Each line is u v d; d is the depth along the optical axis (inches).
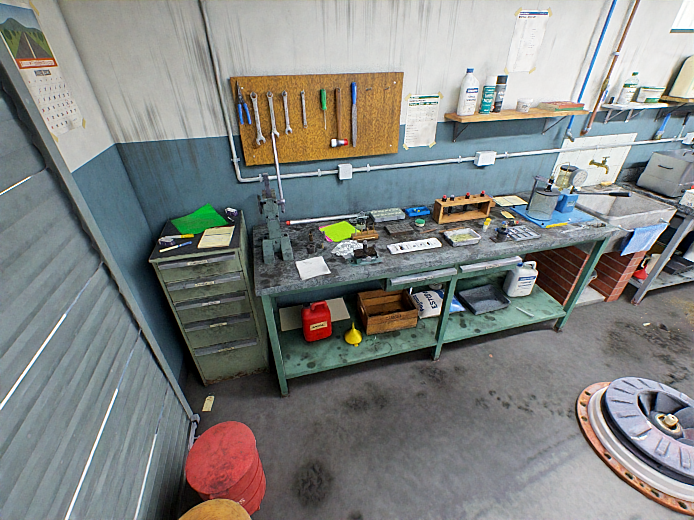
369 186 81.58
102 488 39.47
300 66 63.41
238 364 79.12
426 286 101.13
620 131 92.74
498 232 70.22
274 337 66.05
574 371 83.01
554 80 78.89
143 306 63.99
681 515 57.27
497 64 73.18
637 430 61.72
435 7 63.89
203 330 70.56
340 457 66.11
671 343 90.45
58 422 34.52
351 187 80.44
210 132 65.64
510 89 77.23
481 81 74.35
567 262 95.35
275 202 59.84
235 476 49.00
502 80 70.91
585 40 75.43
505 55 72.54
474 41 69.23
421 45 66.97
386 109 70.78
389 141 74.94
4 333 30.07
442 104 74.93
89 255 45.57
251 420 72.97
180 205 72.02
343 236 73.22
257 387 80.14
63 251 40.35
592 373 82.43
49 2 48.19
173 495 58.35
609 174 100.44
